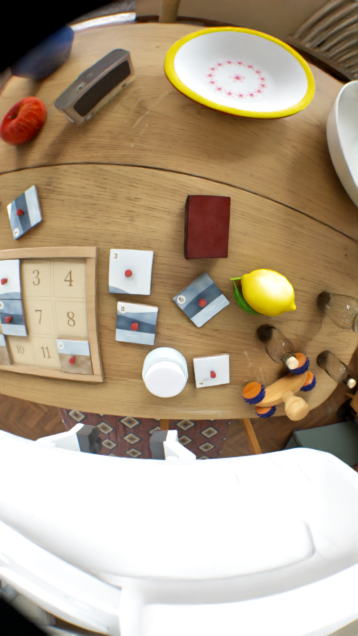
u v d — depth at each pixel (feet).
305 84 0.491
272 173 0.822
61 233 0.632
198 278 0.924
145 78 0.386
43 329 0.750
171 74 0.347
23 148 0.311
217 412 1.362
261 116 0.553
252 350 1.228
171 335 1.031
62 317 0.774
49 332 0.770
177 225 0.816
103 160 0.560
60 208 0.579
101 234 0.714
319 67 1.737
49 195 0.523
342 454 5.203
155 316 0.933
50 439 0.229
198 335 1.079
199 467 0.220
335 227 1.046
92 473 0.164
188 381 1.182
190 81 0.424
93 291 0.772
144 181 0.677
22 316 0.653
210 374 1.133
